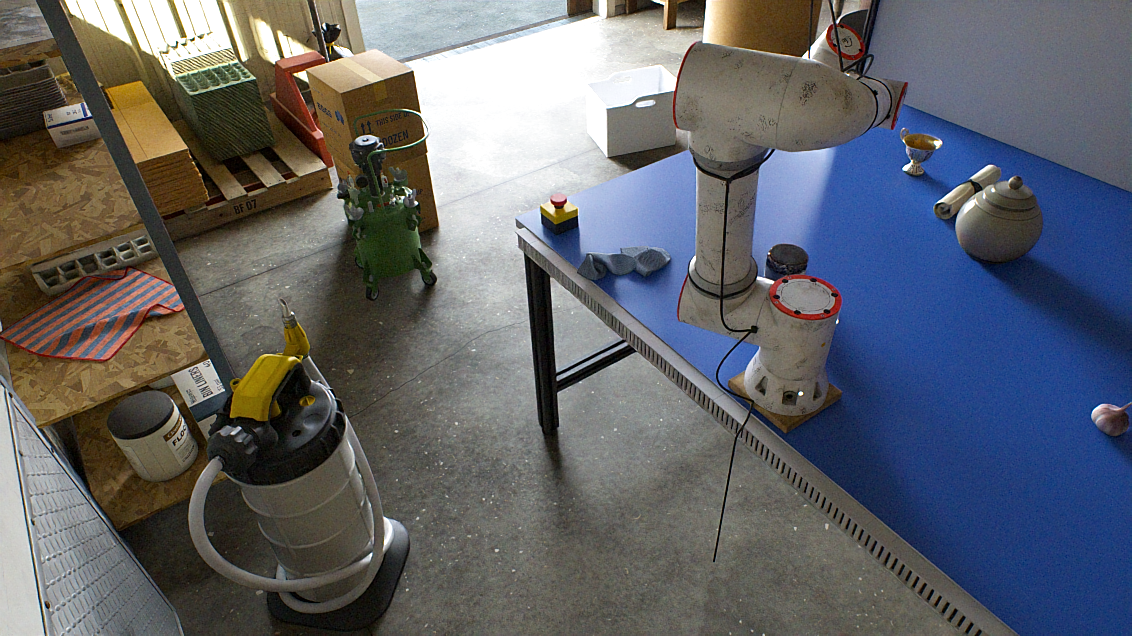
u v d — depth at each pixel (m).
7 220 1.629
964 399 1.338
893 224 1.773
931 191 1.881
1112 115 1.815
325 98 2.851
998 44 1.972
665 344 1.479
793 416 1.295
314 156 3.581
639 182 1.961
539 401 2.267
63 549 1.232
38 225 1.610
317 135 3.573
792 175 1.964
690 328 1.509
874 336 1.473
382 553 1.888
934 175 1.941
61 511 1.325
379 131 2.883
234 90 3.402
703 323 1.284
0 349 2.025
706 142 0.988
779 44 3.502
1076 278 1.594
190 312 1.772
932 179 1.926
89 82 1.408
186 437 2.096
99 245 2.089
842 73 0.912
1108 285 1.573
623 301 1.582
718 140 0.974
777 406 1.291
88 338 1.927
